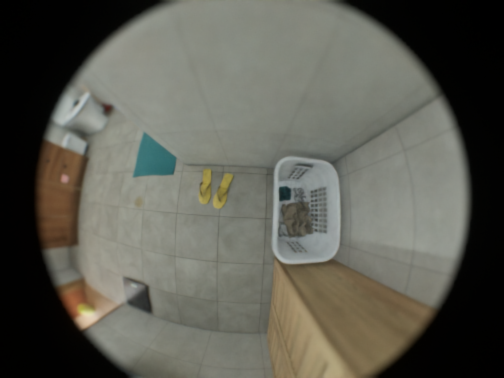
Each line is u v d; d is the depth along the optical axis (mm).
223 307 697
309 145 510
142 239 734
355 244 462
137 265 700
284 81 229
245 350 510
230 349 509
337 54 134
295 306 324
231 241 769
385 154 325
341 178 596
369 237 391
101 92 156
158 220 761
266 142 519
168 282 701
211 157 694
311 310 244
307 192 830
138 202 769
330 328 172
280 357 317
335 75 183
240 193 814
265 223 795
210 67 193
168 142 507
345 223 548
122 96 205
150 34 83
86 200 731
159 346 394
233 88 257
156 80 197
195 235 762
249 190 820
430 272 126
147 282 686
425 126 151
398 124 246
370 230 391
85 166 767
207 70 200
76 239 640
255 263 755
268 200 816
